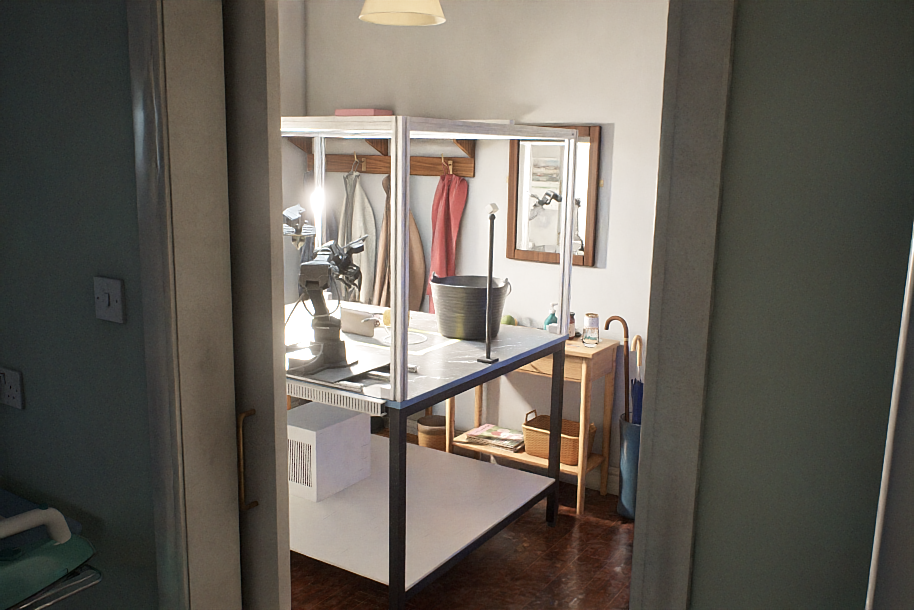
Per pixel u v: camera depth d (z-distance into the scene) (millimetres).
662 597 1060
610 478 4091
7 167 1773
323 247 2881
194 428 1601
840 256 905
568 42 3889
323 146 4146
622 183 3848
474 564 3373
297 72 4738
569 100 3930
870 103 867
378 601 3083
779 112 917
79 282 1691
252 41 1542
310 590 3150
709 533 1034
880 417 907
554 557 3445
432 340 3405
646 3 3663
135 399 1647
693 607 1061
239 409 1716
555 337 3506
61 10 1590
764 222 943
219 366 1635
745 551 1013
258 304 1639
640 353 3656
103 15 1524
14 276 1822
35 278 1778
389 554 2693
